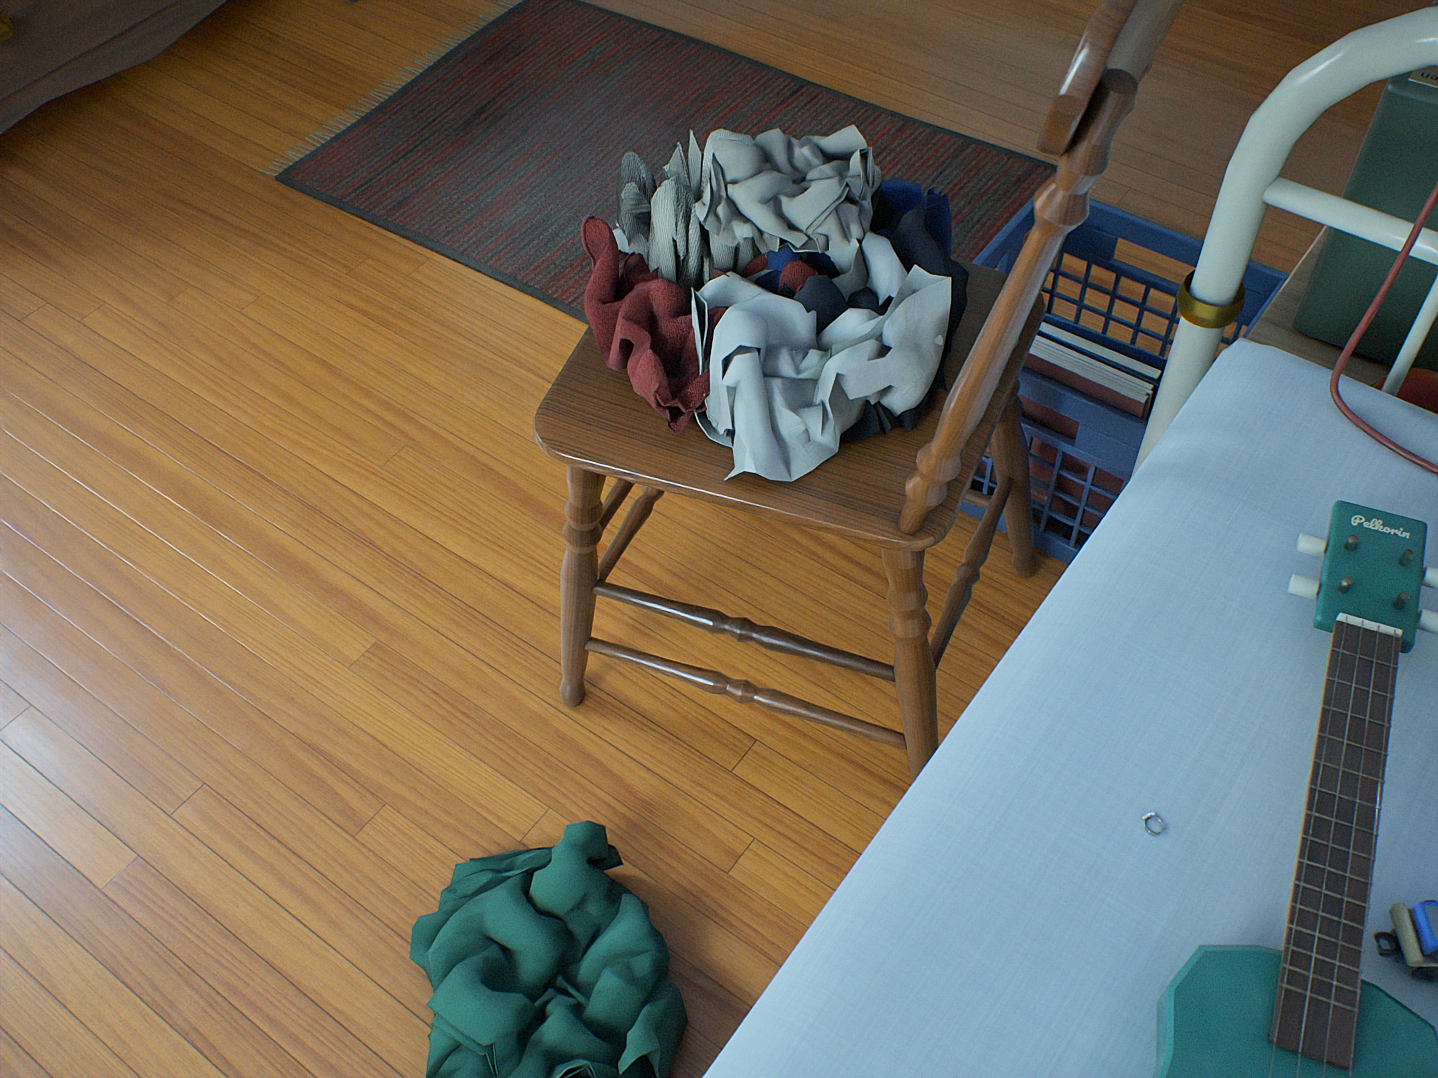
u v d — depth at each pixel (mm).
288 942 1430
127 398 1947
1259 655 888
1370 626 846
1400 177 1134
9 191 2262
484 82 2417
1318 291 1248
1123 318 1996
